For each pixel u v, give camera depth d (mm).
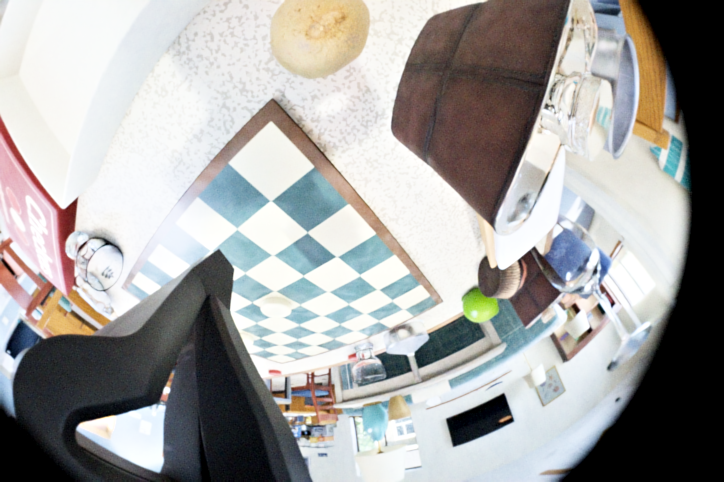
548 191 125
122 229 170
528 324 179
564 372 1093
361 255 189
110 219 163
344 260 191
